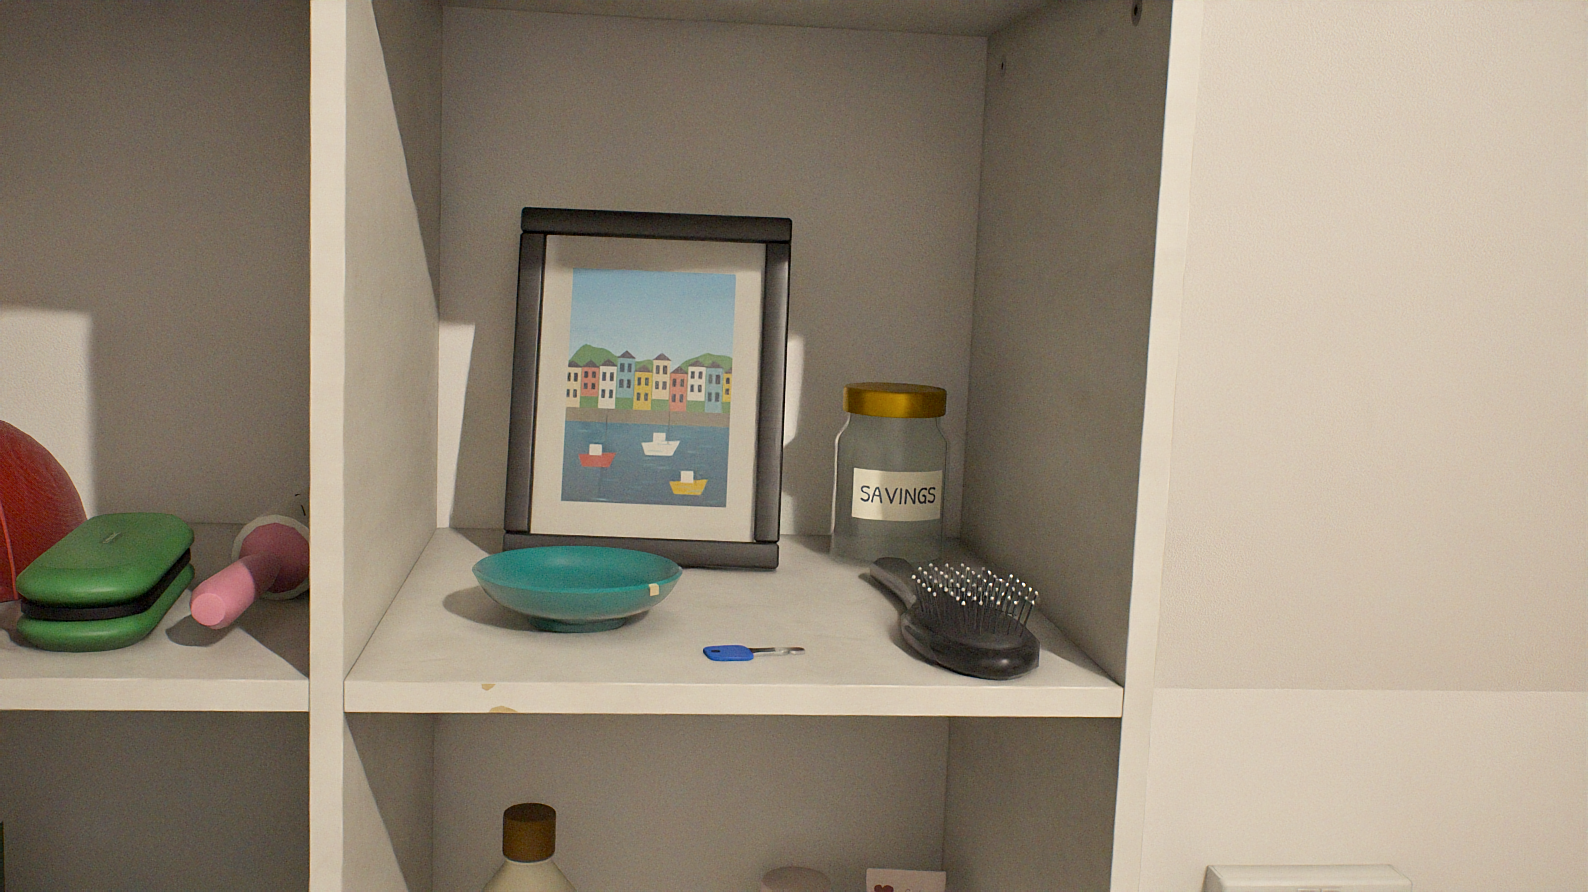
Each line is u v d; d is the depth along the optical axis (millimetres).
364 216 728
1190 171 714
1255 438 1056
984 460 1037
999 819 972
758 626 831
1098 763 780
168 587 801
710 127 1053
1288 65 944
